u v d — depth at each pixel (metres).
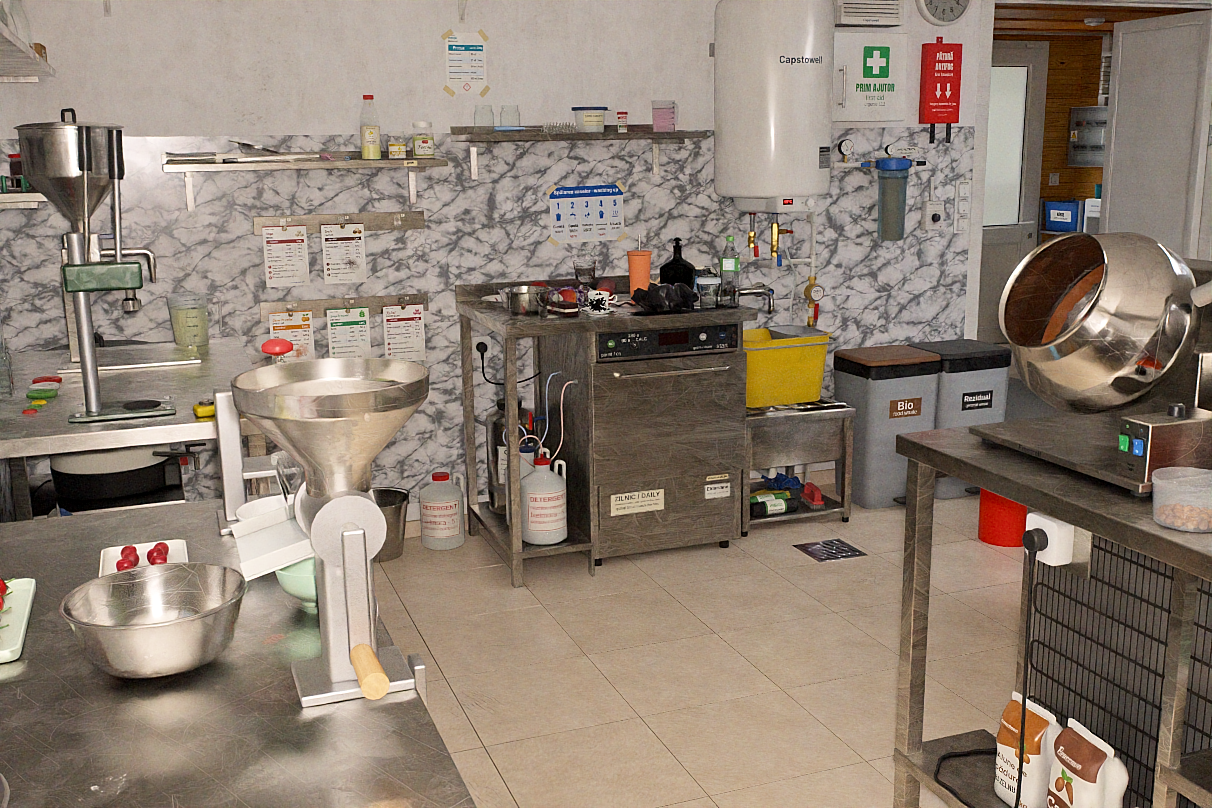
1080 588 2.347
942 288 5.250
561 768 2.916
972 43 5.056
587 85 4.508
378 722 1.244
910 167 4.961
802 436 4.591
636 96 4.584
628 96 4.573
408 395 1.221
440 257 4.442
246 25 4.051
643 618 3.817
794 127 4.334
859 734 3.059
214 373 3.140
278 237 4.192
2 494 3.584
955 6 4.962
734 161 4.421
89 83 3.921
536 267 4.580
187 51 4.004
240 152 4.124
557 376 4.388
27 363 3.324
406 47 4.249
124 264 2.615
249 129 4.121
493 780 2.867
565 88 4.481
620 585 4.100
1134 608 2.218
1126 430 1.974
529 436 4.126
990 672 3.400
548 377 4.492
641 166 4.647
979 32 5.057
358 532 1.219
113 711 1.277
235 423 1.849
